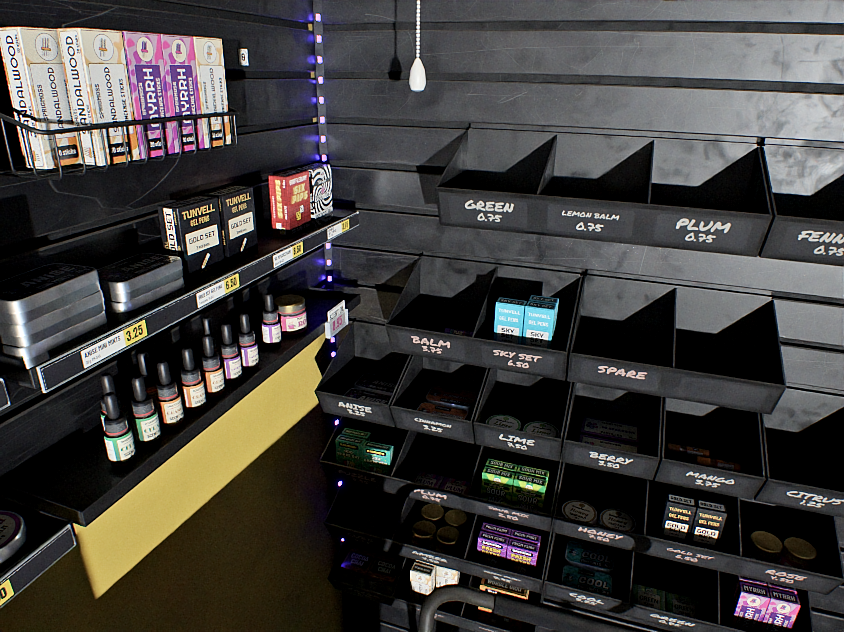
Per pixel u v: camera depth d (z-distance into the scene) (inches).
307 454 47.87
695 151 33.76
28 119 18.30
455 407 42.74
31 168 19.37
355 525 48.85
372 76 39.21
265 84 34.15
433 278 42.30
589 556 44.86
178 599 34.14
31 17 20.24
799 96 31.17
